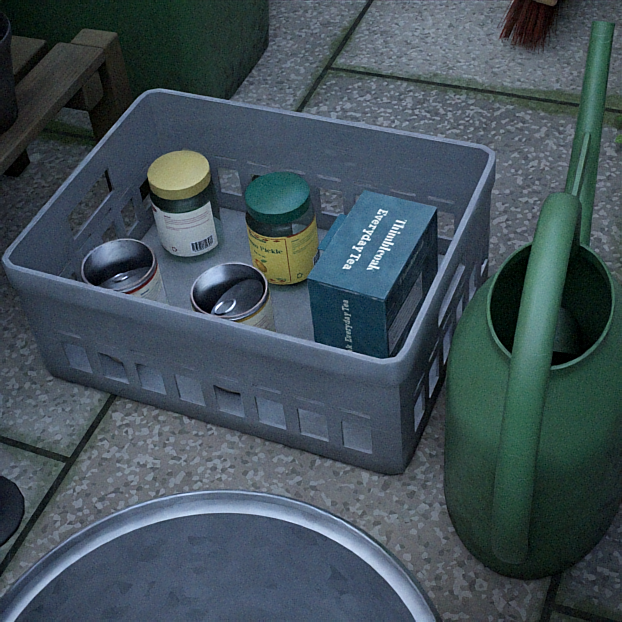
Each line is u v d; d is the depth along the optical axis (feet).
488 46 4.857
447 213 4.060
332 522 2.201
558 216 2.482
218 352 3.141
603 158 4.207
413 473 3.221
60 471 3.359
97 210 3.767
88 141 4.623
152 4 4.191
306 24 5.145
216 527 2.280
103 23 4.370
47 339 3.485
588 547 2.920
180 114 3.940
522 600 2.883
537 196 4.081
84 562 2.215
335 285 3.168
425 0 5.200
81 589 2.241
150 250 3.512
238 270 3.446
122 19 4.312
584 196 3.285
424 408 3.263
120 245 3.581
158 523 2.253
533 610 2.858
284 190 3.646
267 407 3.445
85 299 3.217
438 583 2.946
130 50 4.424
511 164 4.235
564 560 2.882
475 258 3.509
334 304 3.225
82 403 3.550
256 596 2.409
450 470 2.936
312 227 3.687
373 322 3.197
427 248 3.383
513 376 2.354
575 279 3.153
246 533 2.283
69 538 2.188
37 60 3.844
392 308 3.198
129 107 3.849
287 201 3.603
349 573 2.204
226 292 3.466
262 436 3.345
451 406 2.783
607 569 2.924
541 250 2.415
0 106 3.393
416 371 3.058
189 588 2.388
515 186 4.136
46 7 4.429
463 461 2.782
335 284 3.171
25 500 3.286
